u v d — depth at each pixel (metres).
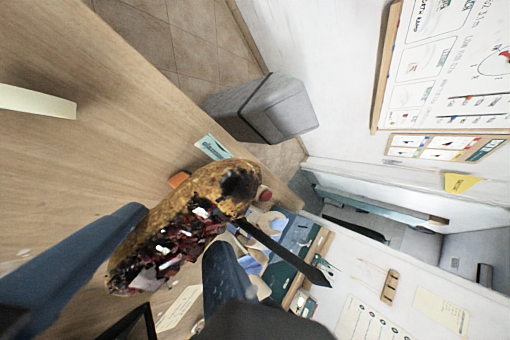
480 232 2.357
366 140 1.651
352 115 1.420
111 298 0.217
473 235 2.475
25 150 0.131
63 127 0.142
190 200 0.058
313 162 2.522
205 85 1.079
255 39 1.161
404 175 1.750
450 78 0.851
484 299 1.014
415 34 0.756
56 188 0.150
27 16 0.114
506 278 1.721
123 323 0.239
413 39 0.775
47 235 0.154
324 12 0.843
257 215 0.307
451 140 1.191
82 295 0.191
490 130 0.996
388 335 1.088
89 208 0.172
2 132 0.121
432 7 0.660
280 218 0.299
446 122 1.083
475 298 1.031
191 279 0.323
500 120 0.929
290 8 0.893
